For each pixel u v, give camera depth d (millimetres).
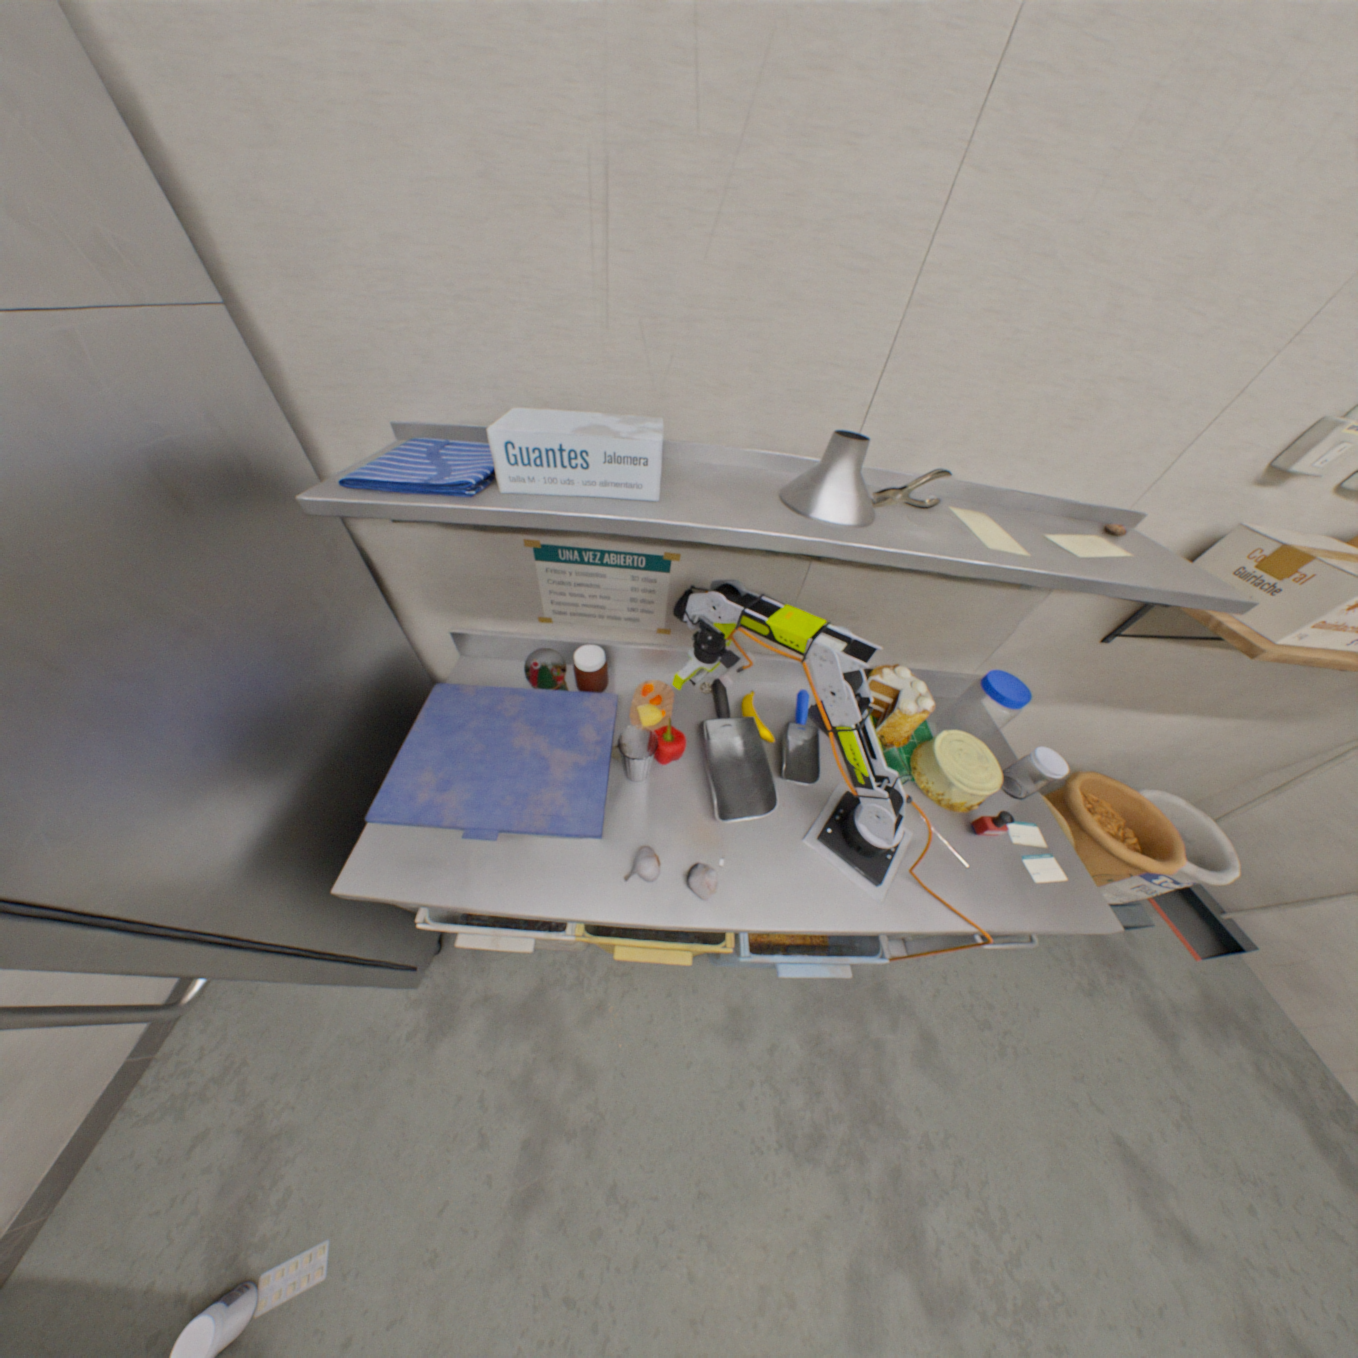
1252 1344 791
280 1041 1037
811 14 317
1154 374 504
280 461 554
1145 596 506
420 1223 845
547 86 354
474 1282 794
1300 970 1252
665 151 386
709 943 985
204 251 444
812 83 347
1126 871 1063
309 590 633
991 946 712
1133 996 1292
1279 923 1315
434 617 933
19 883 326
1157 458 586
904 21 317
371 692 811
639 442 447
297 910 644
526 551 788
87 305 336
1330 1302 835
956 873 719
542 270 464
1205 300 442
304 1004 1102
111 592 380
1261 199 376
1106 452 587
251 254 448
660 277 467
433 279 470
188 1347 642
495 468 464
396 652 886
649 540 763
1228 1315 819
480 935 794
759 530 473
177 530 434
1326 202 373
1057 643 913
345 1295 761
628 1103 1035
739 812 777
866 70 339
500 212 423
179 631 447
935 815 803
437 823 596
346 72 346
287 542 583
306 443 627
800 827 765
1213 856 1191
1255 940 1369
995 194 394
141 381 383
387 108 364
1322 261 406
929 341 500
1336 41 303
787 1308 806
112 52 332
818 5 313
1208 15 300
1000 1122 1050
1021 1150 1010
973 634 905
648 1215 891
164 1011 476
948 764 799
